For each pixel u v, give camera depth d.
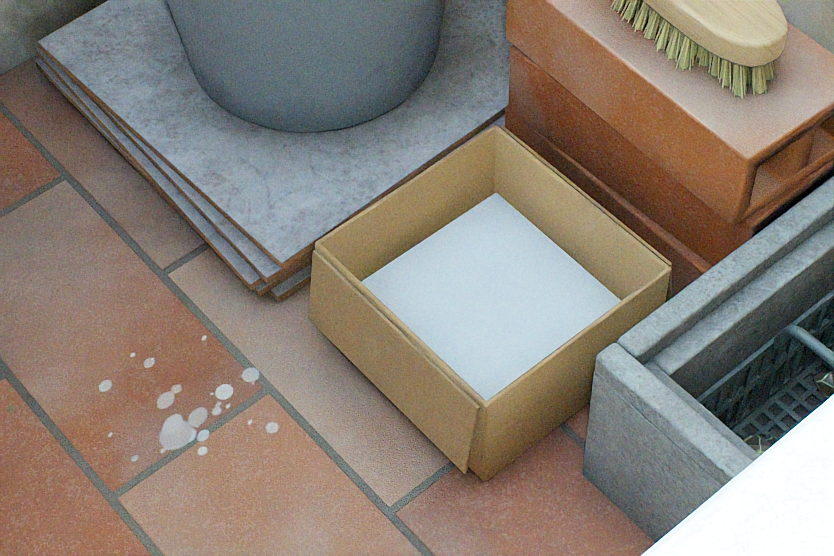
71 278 1.213
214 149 1.230
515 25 1.138
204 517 1.080
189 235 1.236
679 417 0.947
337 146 1.229
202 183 1.209
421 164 1.215
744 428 1.101
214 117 1.252
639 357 0.980
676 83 1.032
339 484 1.093
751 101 1.020
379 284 1.141
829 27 1.109
